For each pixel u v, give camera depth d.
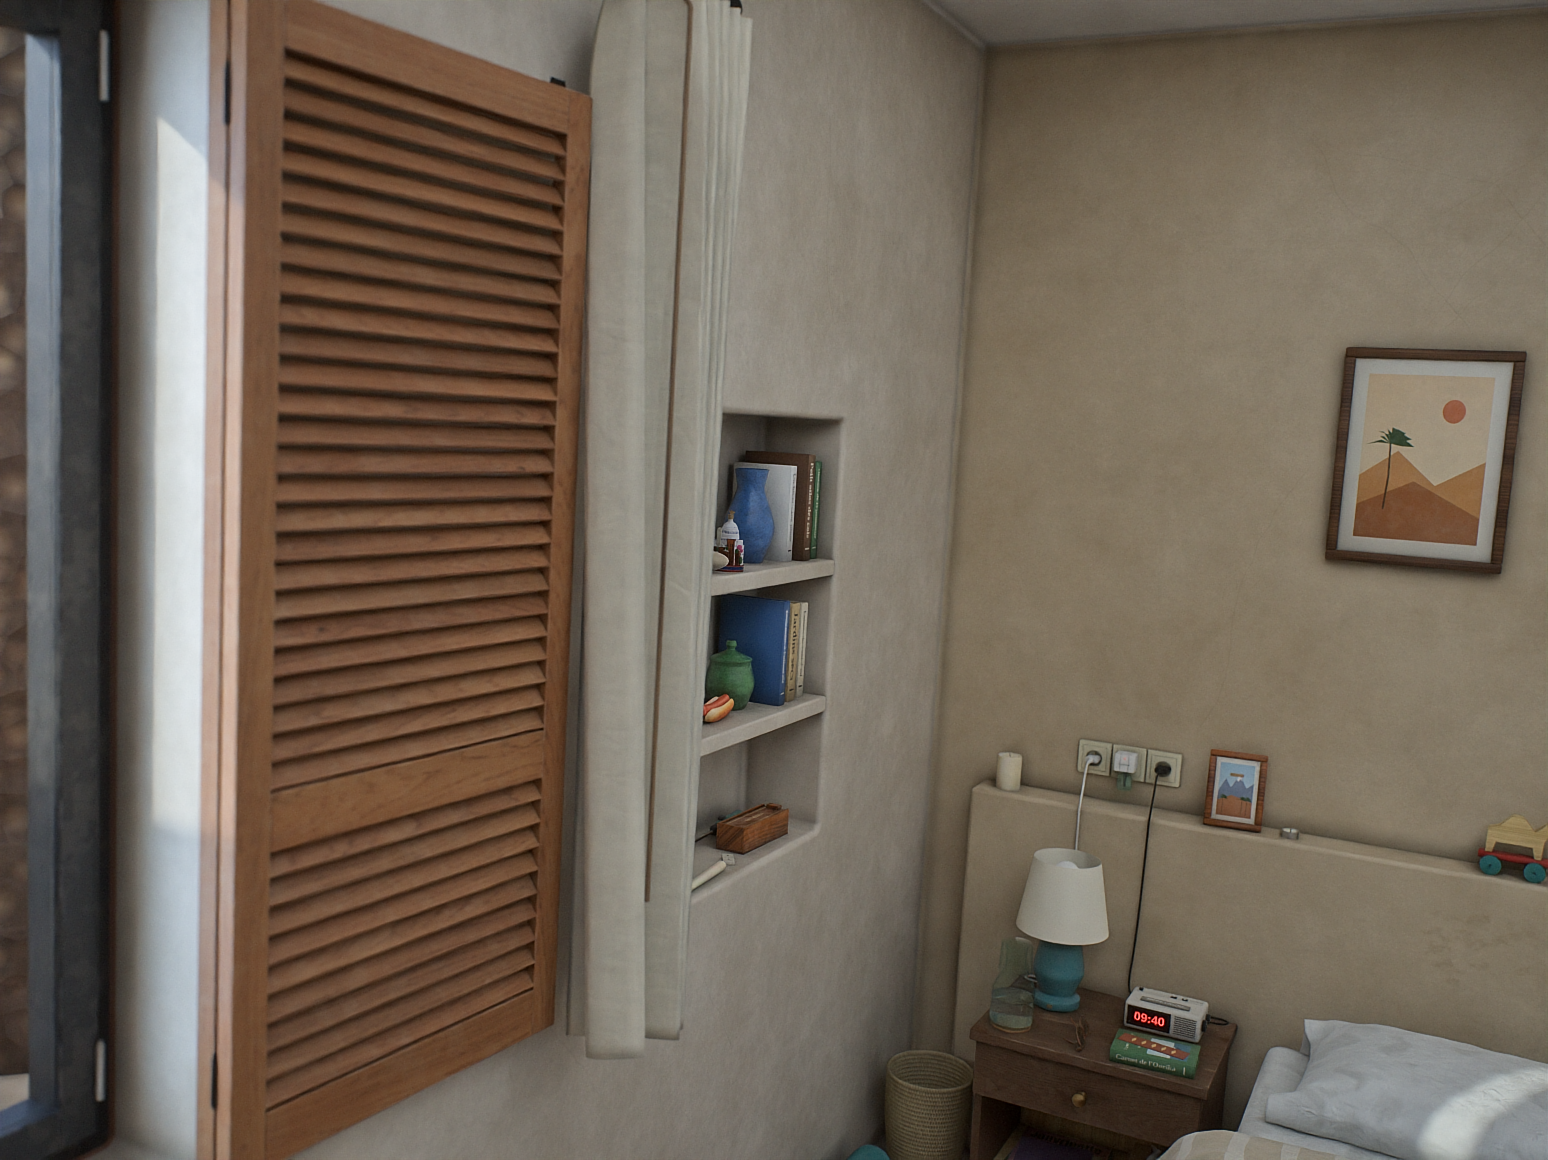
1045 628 3.580
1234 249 3.305
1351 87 3.166
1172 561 3.424
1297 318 3.254
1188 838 3.338
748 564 2.859
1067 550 3.539
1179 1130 3.015
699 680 2.109
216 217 1.528
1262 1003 3.289
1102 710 3.530
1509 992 3.050
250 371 1.532
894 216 3.149
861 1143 3.570
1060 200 3.481
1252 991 3.297
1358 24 3.149
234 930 1.595
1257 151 3.266
